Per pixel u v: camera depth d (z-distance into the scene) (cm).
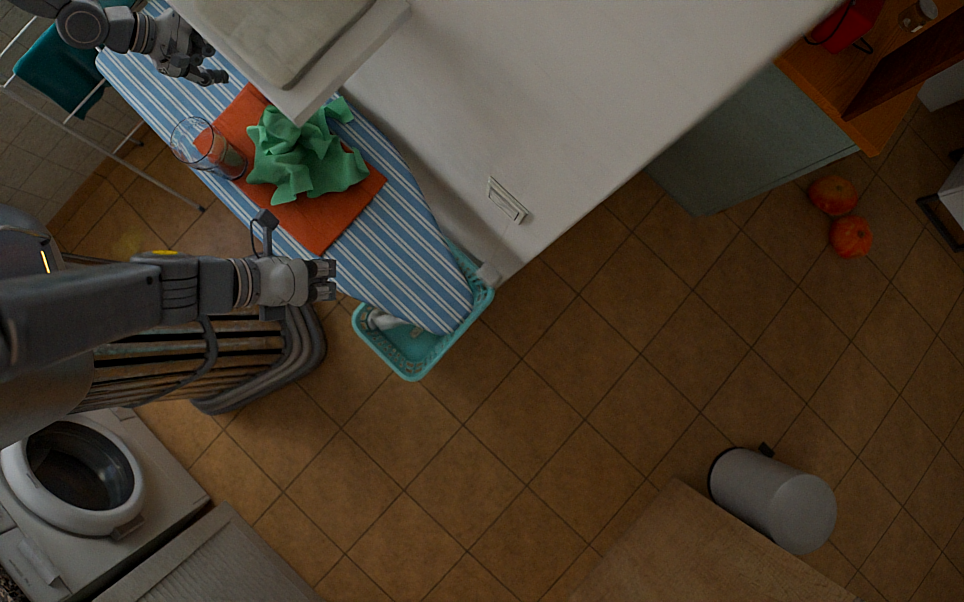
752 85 112.5
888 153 183.9
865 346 176.0
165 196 182.2
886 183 182.6
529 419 173.8
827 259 179.4
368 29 45.5
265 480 171.6
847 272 178.9
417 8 45.7
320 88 44.9
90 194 181.9
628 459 172.2
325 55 45.3
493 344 176.4
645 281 178.6
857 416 173.3
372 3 45.2
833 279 178.6
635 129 35.0
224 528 157.1
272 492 171.2
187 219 181.2
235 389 153.2
